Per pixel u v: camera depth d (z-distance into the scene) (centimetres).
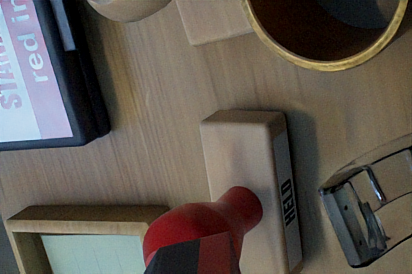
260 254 27.1
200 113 28.6
